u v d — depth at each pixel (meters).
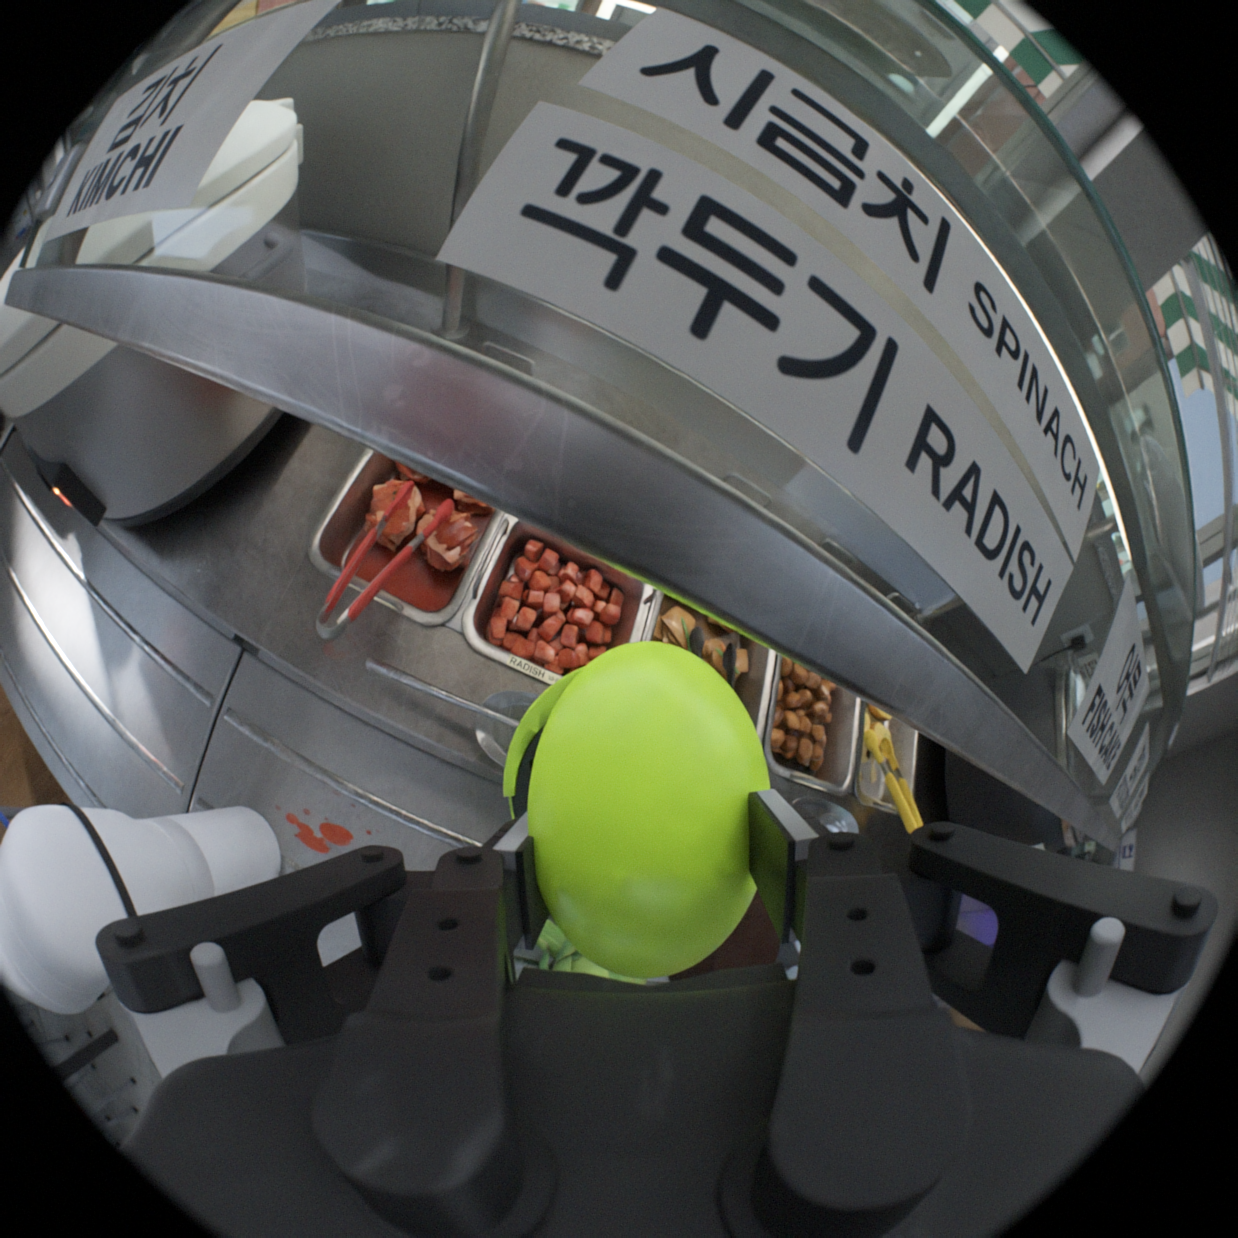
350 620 0.308
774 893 0.072
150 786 0.255
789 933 0.064
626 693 0.097
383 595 0.345
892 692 0.057
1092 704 0.072
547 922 0.359
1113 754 0.090
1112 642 0.066
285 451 0.376
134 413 0.174
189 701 0.306
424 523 0.449
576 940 0.076
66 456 0.133
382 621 0.371
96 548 0.274
